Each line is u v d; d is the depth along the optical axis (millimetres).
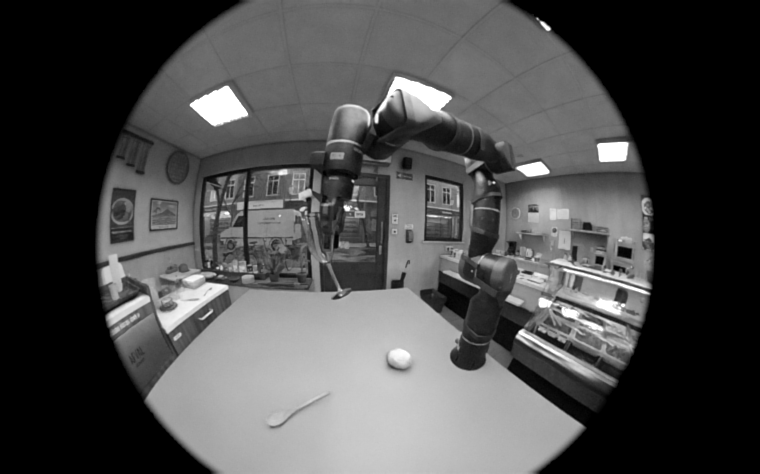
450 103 1120
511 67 348
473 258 472
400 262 2647
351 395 339
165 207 884
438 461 97
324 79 872
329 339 615
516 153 1649
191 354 233
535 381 513
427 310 904
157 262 759
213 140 1213
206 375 201
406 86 949
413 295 1137
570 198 1413
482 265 424
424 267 2771
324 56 591
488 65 456
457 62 556
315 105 1250
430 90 957
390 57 643
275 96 938
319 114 1433
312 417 235
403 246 2625
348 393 346
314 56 569
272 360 418
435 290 2699
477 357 403
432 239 2770
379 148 344
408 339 637
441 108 1169
